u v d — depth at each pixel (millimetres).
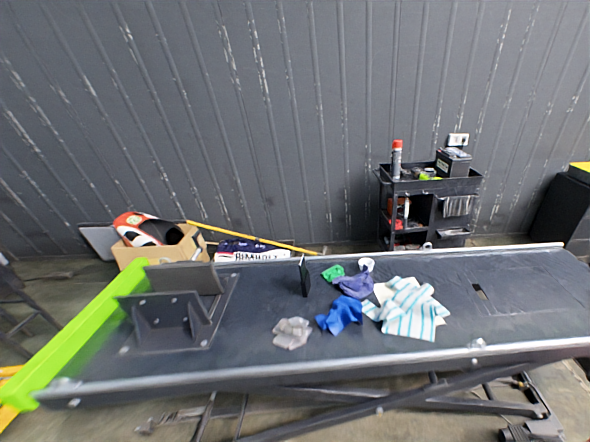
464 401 1403
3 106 2041
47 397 831
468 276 1301
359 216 2870
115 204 2525
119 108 2101
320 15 1897
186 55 1953
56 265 2736
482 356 960
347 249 3002
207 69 2008
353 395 1215
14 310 2262
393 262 1385
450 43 2065
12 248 2691
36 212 2507
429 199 2251
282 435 1286
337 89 2161
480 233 3172
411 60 2100
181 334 1009
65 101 2051
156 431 1536
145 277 1278
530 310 1127
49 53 1897
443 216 2218
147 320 994
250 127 2257
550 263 1389
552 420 1540
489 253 1457
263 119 2232
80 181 2383
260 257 2689
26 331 2019
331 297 1180
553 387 1753
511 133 2516
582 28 2113
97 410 1631
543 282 1270
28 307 2288
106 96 2053
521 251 1475
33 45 1867
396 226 2342
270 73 2056
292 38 1952
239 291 1206
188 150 2313
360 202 2774
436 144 2502
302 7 1866
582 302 1166
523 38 2103
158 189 2481
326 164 2506
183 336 1002
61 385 830
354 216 2863
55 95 2029
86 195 2456
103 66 1955
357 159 2509
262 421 1577
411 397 1194
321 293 1199
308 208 2749
